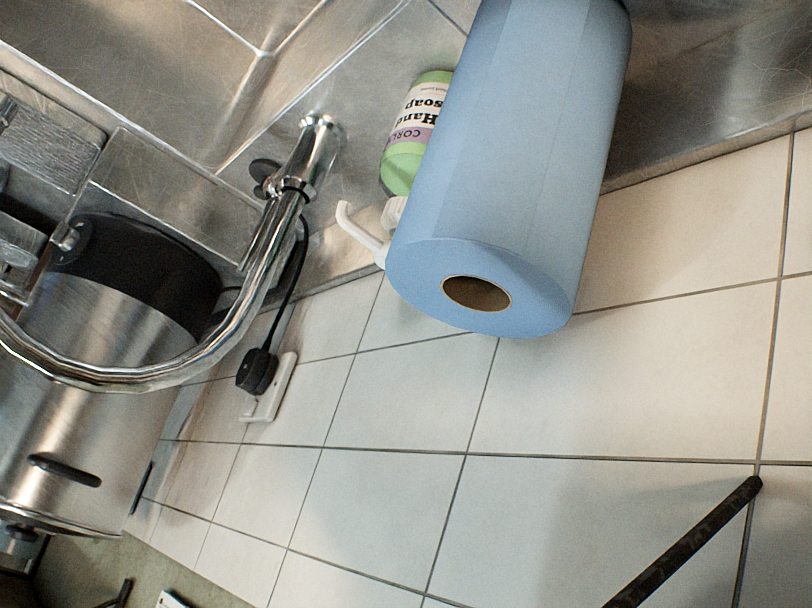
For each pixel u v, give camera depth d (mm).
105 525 734
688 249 361
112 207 748
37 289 748
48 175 853
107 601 870
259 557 604
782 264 309
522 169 336
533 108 349
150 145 743
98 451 713
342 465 557
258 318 907
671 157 387
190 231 769
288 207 590
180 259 784
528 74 356
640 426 337
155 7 735
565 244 340
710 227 355
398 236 358
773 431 278
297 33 760
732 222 344
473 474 424
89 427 705
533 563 354
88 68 685
